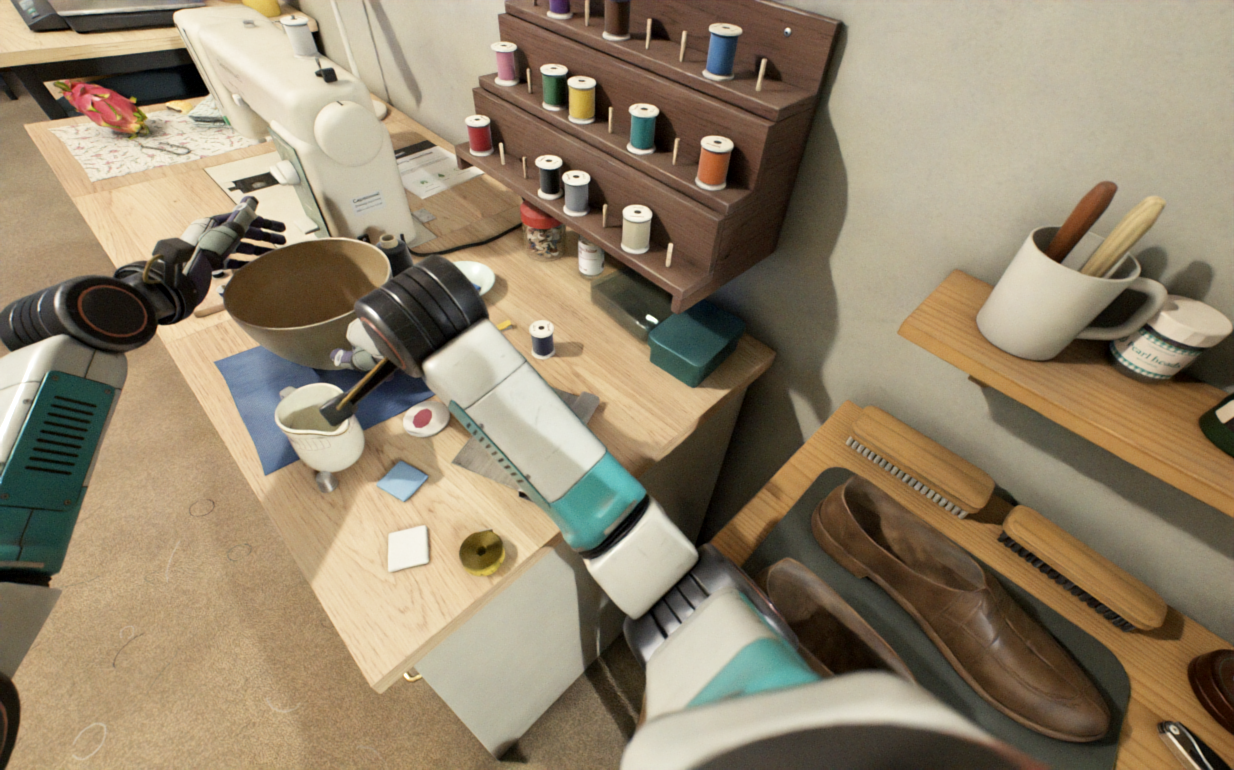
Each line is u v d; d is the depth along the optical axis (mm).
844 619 473
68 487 407
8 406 398
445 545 552
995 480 639
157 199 948
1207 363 447
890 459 620
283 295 705
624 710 1094
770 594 500
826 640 476
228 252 585
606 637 1110
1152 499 528
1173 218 418
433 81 1107
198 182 996
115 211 914
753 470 984
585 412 665
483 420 373
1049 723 448
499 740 946
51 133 1076
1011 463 614
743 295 785
